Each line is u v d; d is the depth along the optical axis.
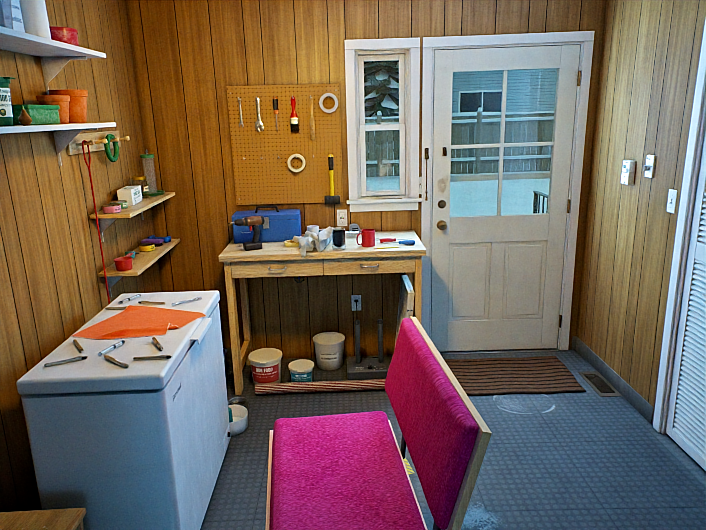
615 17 3.354
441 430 1.592
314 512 1.746
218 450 2.701
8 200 2.153
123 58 3.351
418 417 1.797
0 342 2.076
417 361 1.916
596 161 3.633
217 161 3.666
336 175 3.681
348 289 3.906
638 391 3.215
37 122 2.074
